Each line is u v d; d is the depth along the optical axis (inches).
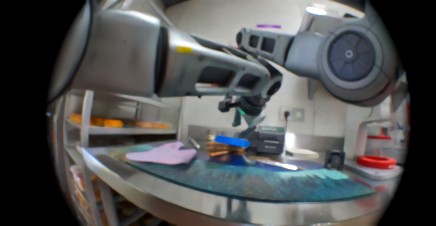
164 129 30.07
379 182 5.82
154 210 5.63
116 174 6.63
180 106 35.37
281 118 30.11
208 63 4.41
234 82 6.21
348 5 26.53
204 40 5.55
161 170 9.26
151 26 2.62
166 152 14.67
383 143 21.27
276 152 21.83
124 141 27.40
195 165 12.07
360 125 12.35
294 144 28.43
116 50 2.26
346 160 13.67
